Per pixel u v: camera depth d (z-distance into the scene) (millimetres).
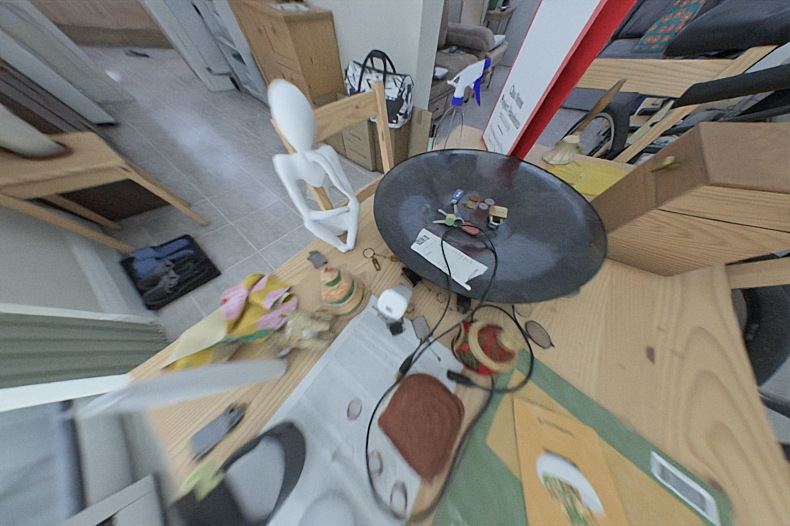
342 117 498
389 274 364
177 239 1306
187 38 2419
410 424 204
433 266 300
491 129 608
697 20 677
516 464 225
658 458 237
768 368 394
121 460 755
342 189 286
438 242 347
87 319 807
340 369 274
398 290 198
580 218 361
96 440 753
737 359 301
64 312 833
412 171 455
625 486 224
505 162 470
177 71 2961
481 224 399
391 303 174
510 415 247
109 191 1317
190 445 237
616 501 218
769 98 893
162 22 2286
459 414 220
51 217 1008
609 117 958
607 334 311
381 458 224
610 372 283
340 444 231
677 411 265
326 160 239
